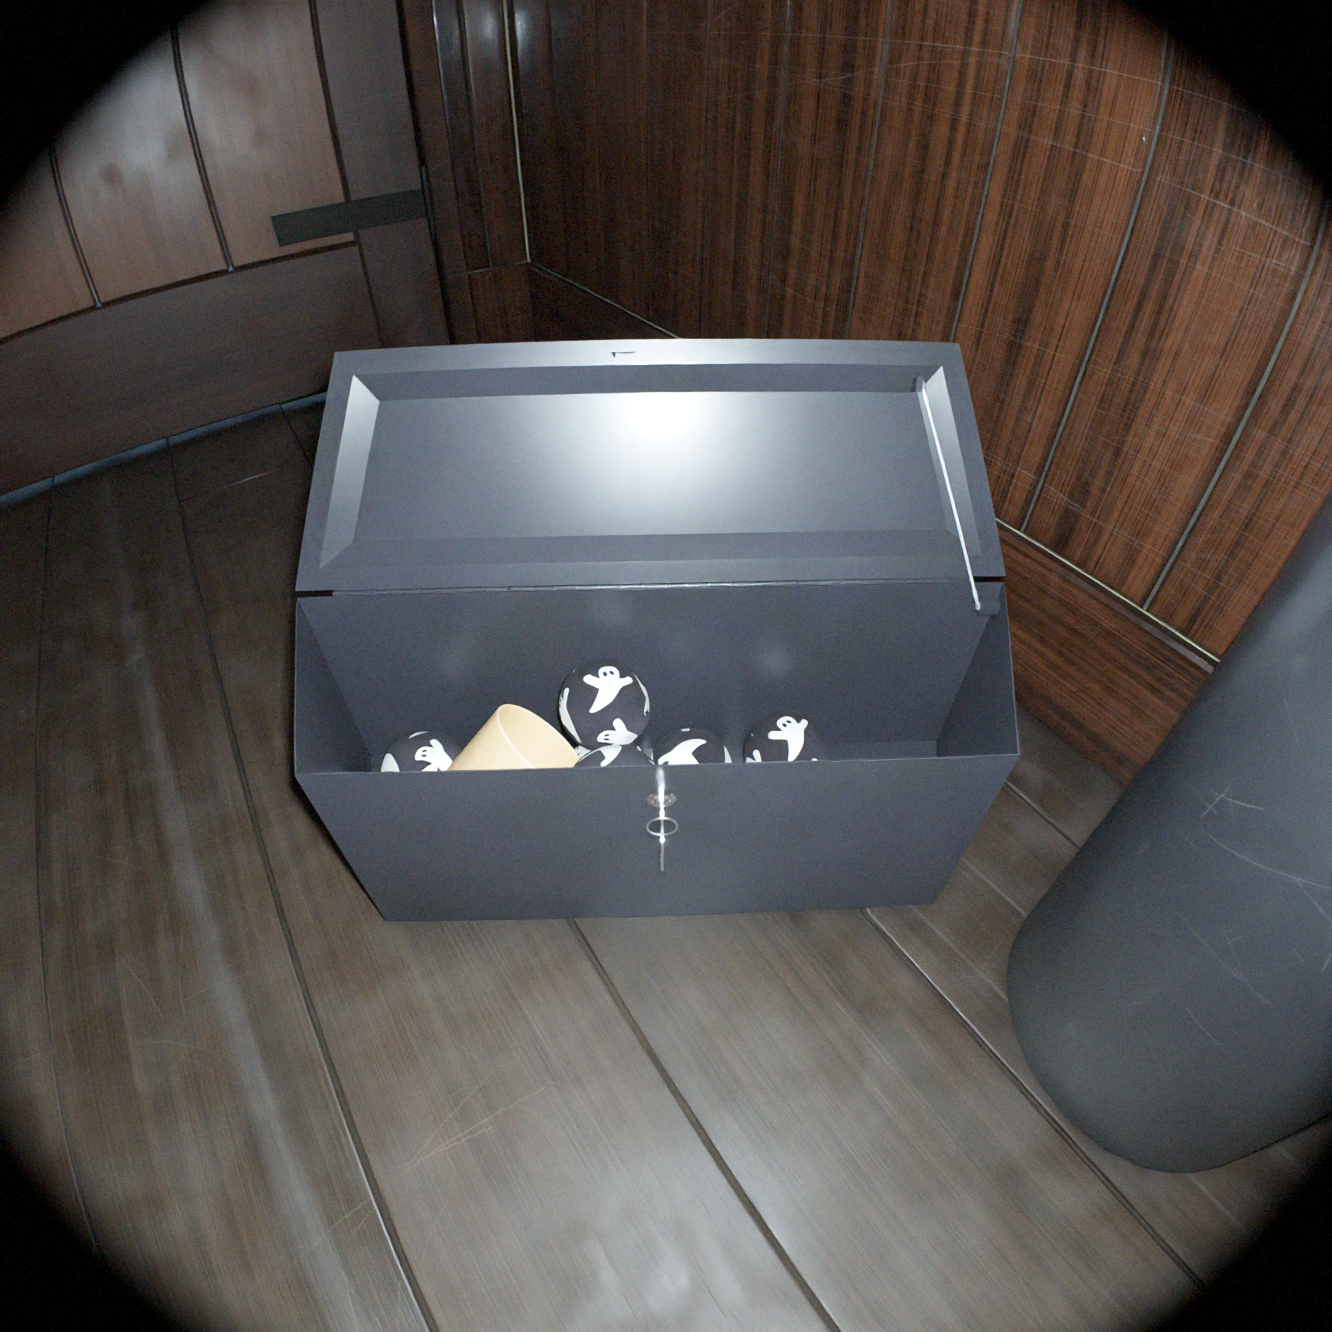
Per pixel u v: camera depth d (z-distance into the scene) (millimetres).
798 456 449
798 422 442
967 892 493
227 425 1013
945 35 427
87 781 553
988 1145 379
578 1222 355
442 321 1094
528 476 448
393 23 801
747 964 459
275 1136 378
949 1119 390
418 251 1009
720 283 743
